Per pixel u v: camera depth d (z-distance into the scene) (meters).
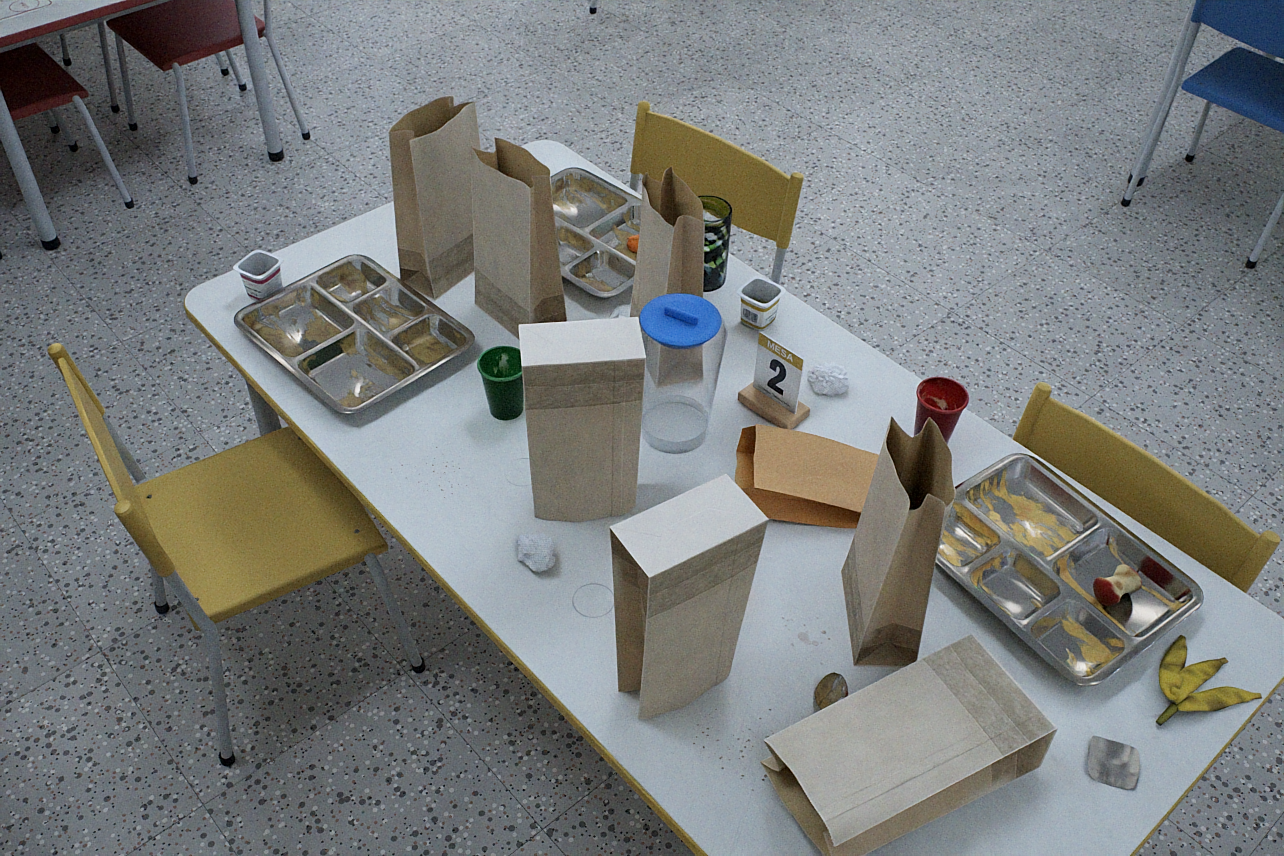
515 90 3.647
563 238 2.090
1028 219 3.212
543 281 1.843
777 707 1.430
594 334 1.462
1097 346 2.837
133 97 3.573
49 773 1.983
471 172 1.794
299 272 2.018
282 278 2.005
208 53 3.096
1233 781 2.020
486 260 1.872
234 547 1.900
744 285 1.915
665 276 1.692
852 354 1.897
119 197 3.194
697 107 3.597
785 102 3.630
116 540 2.346
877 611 1.397
